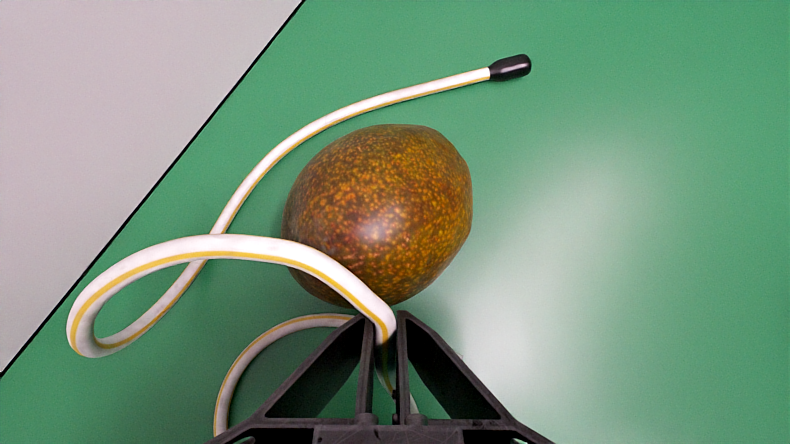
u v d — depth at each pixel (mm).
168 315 214
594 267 213
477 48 232
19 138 148
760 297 209
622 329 208
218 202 222
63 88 151
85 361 211
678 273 212
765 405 202
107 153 184
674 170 219
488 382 206
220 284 215
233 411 206
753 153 220
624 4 234
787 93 224
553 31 233
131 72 170
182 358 210
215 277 216
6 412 208
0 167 148
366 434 65
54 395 209
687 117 224
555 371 206
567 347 207
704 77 227
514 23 234
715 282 211
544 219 217
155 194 223
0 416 208
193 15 180
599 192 219
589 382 205
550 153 222
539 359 207
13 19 126
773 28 230
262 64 233
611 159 221
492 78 223
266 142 226
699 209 216
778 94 224
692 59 228
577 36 232
